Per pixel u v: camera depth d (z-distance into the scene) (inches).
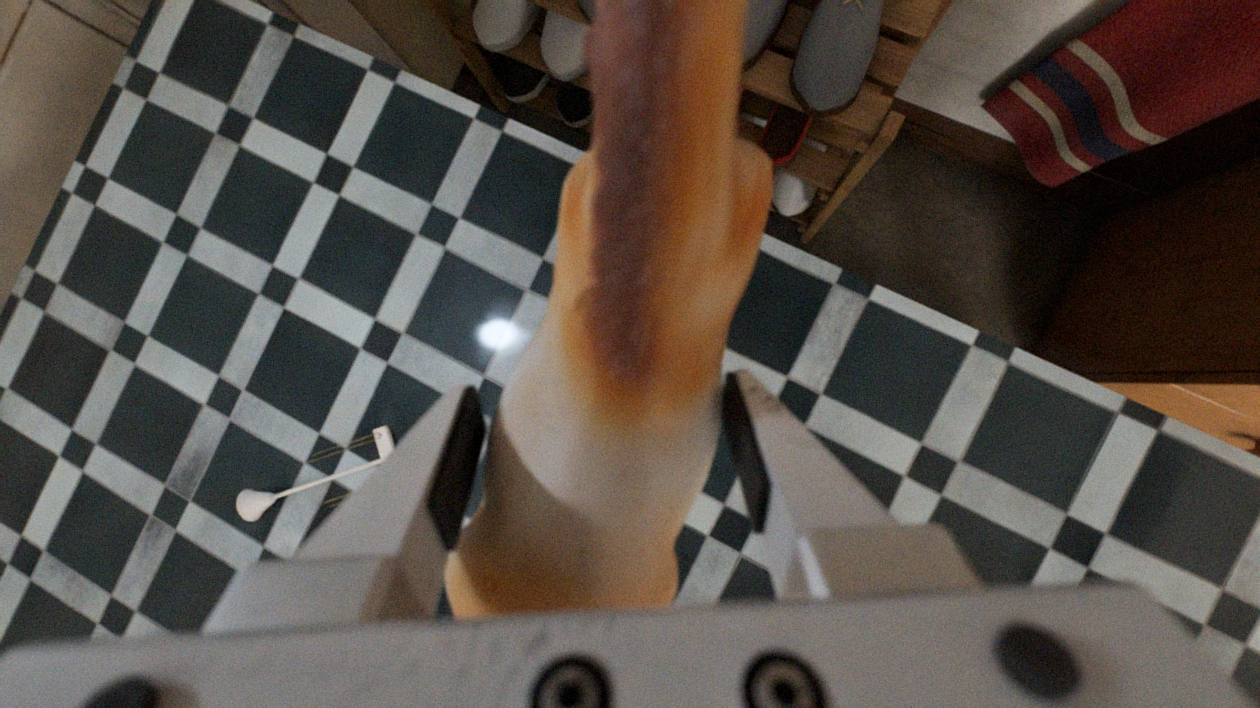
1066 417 16.03
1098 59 28.73
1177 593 15.46
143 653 1.99
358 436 18.73
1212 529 15.43
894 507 16.50
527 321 18.18
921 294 45.02
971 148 42.71
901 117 26.05
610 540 3.89
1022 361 16.25
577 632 1.99
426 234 18.77
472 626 2.03
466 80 46.80
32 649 2.02
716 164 2.80
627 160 2.49
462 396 4.32
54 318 20.45
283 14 29.72
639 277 2.93
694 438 4.08
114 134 20.50
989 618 1.98
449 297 18.56
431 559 3.49
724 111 2.59
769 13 25.82
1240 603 15.26
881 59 27.06
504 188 18.50
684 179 2.68
